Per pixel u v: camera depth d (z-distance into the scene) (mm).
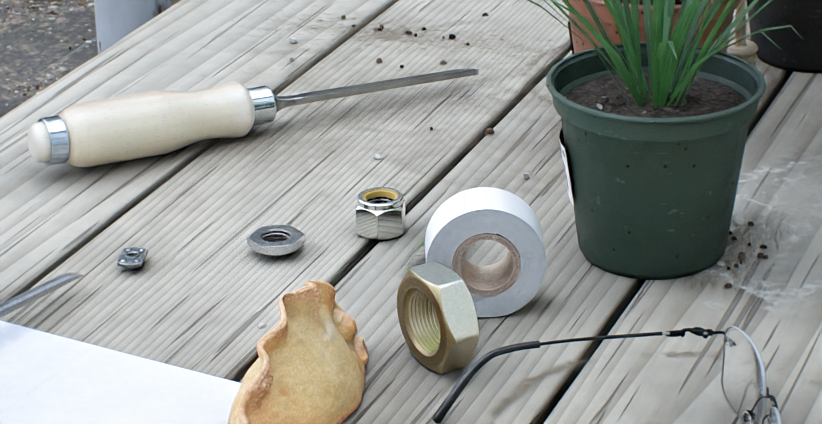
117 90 1309
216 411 943
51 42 3630
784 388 950
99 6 1648
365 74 1322
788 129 1225
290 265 1079
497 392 955
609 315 1022
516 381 963
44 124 1173
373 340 1003
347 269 1082
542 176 1172
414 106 1271
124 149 1185
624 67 1016
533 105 1268
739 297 1033
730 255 1076
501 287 1013
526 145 1213
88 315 1033
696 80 1077
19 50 3599
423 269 968
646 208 1031
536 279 1013
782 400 940
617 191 1032
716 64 1083
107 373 977
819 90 1280
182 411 943
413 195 1155
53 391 962
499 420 932
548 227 1112
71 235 1118
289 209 1141
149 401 952
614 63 1018
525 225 1002
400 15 1421
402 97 1285
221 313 1032
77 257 1093
